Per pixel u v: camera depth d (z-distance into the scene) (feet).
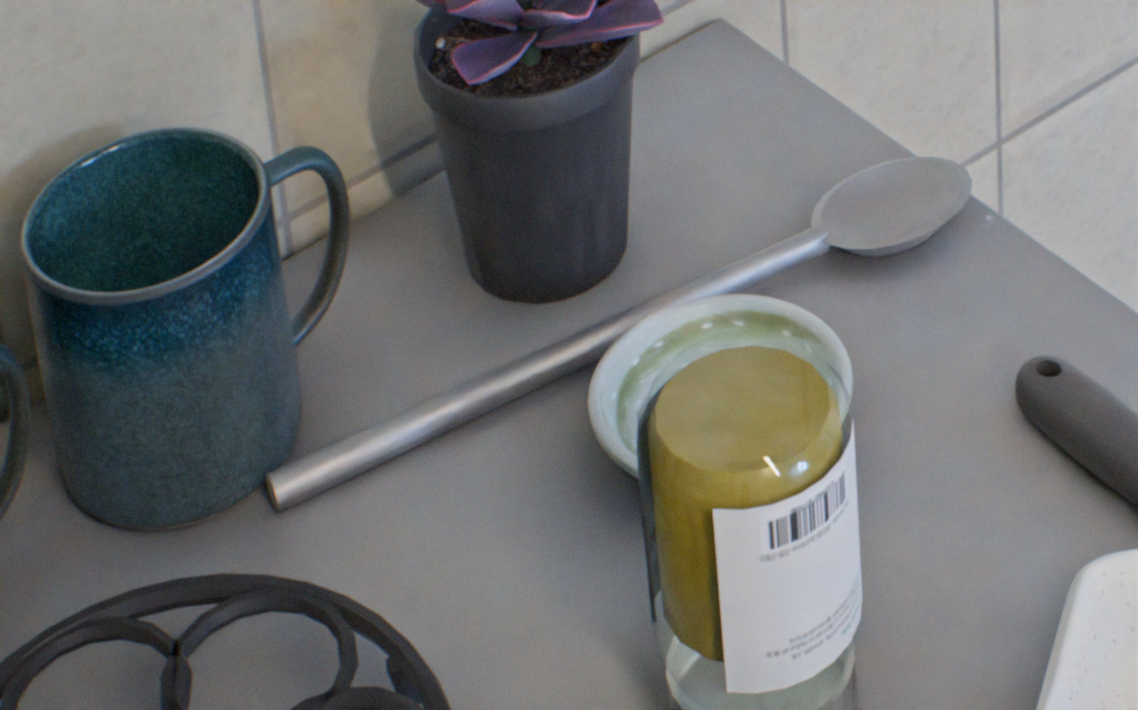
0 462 3.418
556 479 3.348
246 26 3.567
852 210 3.680
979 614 3.144
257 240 3.252
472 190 3.534
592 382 3.340
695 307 3.446
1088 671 2.944
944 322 3.538
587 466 3.363
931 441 3.368
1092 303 3.553
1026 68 4.603
